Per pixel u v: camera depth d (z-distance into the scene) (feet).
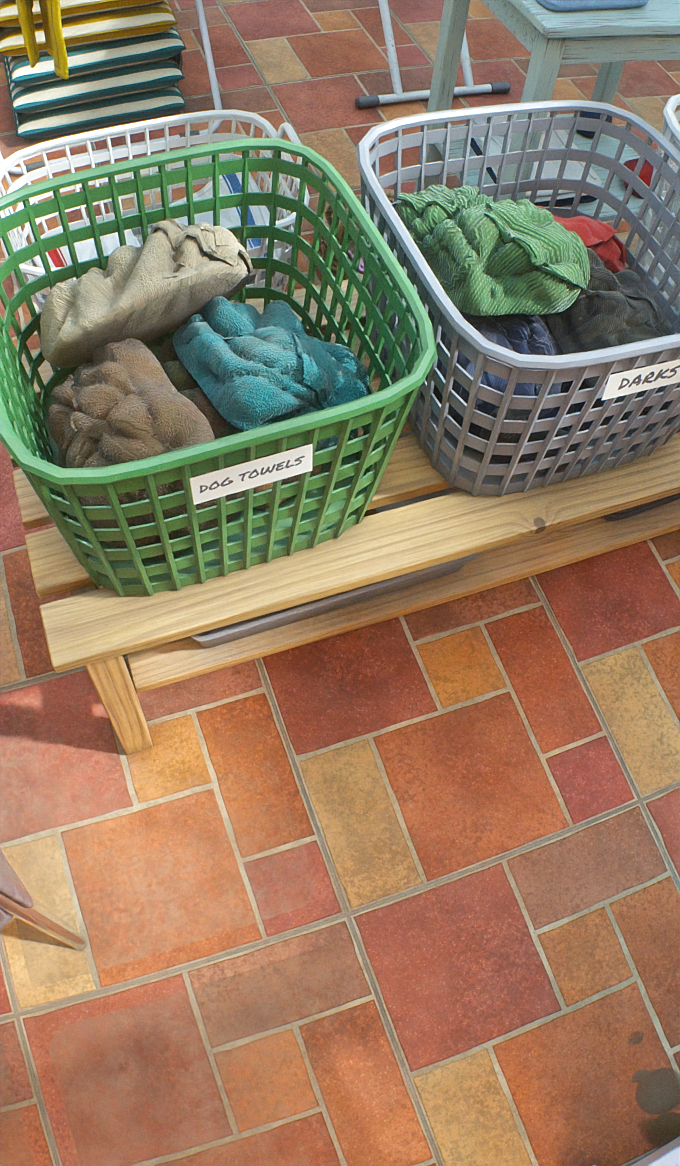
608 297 3.185
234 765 4.061
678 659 4.453
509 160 3.534
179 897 3.746
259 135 6.399
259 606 3.155
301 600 3.210
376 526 3.346
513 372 2.687
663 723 4.274
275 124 6.483
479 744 4.177
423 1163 3.241
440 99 5.148
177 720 4.151
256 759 4.082
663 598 4.627
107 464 2.815
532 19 3.848
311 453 2.602
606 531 4.410
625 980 3.652
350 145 6.394
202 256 3.087
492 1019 3.552
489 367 2.739
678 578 4.695
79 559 3.125
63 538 3.242
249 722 4.168
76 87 6.006
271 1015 3.520
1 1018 3.429
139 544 2.935
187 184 3.153
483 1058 3.467
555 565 4.317
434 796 4.041
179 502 2.613
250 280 5.532
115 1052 3.397
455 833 3.959
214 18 7.303
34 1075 3.324
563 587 4.625
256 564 3.236
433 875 3.859
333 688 4.278
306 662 4.336
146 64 6.127
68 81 5.998
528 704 4.291
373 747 4.147
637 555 4.751
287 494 2.825
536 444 3.129
